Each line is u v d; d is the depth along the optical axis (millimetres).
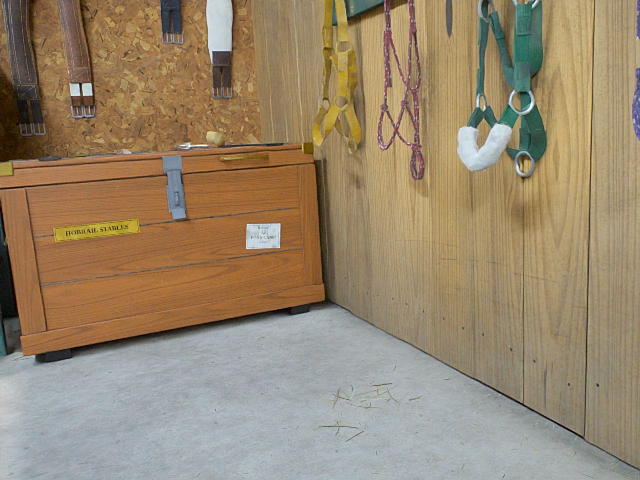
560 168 916
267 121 2130
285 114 1960
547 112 925
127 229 1473
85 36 1920
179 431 1064
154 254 1512
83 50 1900
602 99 831
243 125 2183
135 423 1105
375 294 1534
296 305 1697
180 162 1505
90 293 1460
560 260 940
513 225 1029
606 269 862
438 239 1241
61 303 1435
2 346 1511
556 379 982
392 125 1238
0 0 1808
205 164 1535
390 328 1485
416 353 1366
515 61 886
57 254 1416
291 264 1678
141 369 1371
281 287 1675
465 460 916
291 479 893
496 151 896
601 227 860
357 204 1562
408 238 1351
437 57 1164
